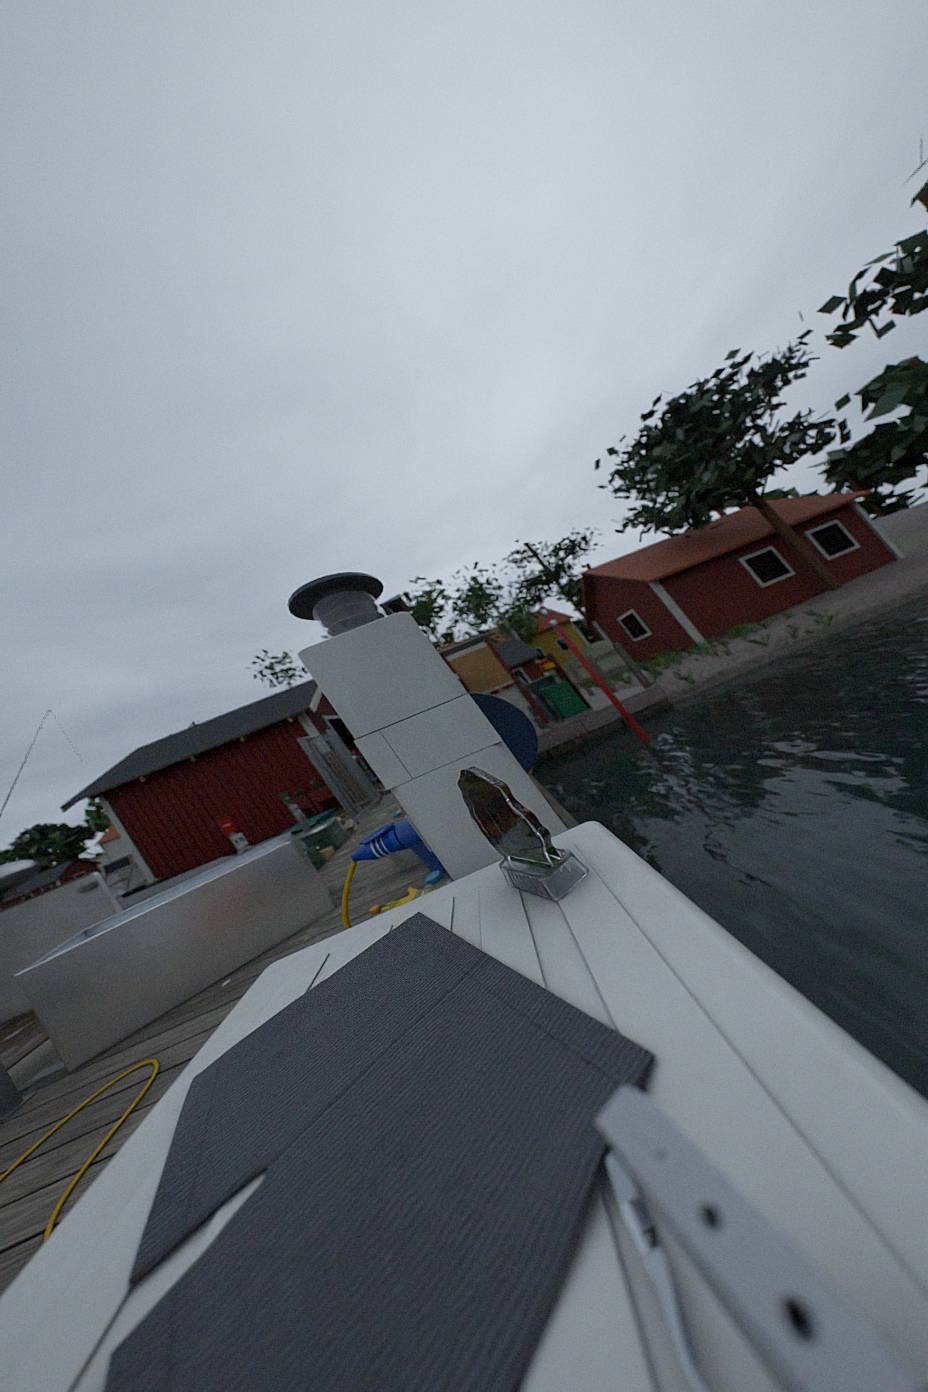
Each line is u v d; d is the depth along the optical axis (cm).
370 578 75.6
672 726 420.6
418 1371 12.5
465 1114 20.0
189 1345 15.4
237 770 625.7
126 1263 19.8
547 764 491.5
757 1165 14.1
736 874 149.8
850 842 141.7
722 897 140.8
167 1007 151.4
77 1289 19.5
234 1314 15.8
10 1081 129.2
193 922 164.3
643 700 536.8
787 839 157.8
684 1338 11.2
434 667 63.5
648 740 368.0
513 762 62.9
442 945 36.1
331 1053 28.1
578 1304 12.7
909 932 101.3
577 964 27.6
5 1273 71.4
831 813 162.7
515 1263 14.0
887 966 95.4
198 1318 16.2
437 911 43.8
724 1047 18.3
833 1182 13.0
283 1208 19.0
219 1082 30.1
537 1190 15.7
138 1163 26.1
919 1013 83.5
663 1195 8.3
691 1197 8.1
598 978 25.3
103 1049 140.6
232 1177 21.7
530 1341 12.2
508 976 28.6
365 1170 19.2
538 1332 12.3
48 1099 124.3
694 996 21.7
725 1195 7.9
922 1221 11.7
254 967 159.7
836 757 207.5
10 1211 85.3
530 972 28.4
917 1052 77.5
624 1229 14.1
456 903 44.3
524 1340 12.2
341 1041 28.9
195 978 157.9
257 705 753.6
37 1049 168.1
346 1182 19.0
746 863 153.7
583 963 27.5
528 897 39.2
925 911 105.0
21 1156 102.2
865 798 163.3
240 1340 15.0
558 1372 11.6
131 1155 27.1
